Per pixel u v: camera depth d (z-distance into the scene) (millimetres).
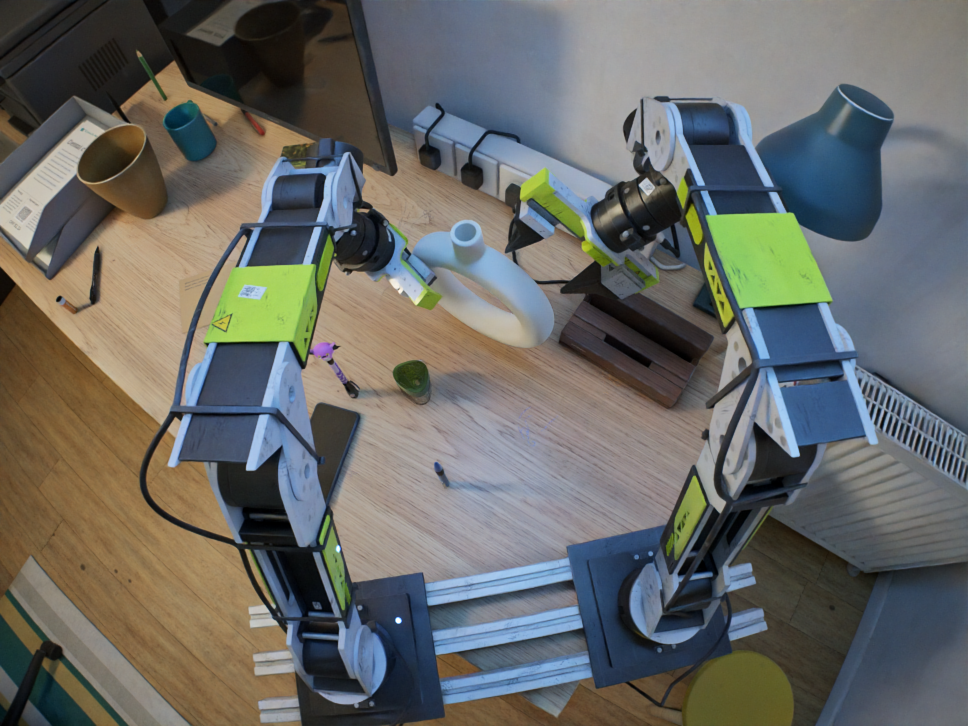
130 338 865
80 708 1232
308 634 489
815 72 518
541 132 864
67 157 970
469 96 885
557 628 648
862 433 275
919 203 556
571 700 1259
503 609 687
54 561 1407
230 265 912
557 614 655
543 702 638
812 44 494
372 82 652
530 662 659
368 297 880
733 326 330
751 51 546
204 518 1464
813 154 398
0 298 1775
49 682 1256
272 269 396
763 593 1340
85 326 879
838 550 1204
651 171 449
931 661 955
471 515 738
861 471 879
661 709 1171
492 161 857
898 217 591
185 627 1341
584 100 757
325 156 482
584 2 617
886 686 1044
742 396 288
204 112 1087
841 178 390
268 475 351
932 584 1098
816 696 1219
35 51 907
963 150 470
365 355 838
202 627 1342
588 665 633
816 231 416
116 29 1040
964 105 435
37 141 952
